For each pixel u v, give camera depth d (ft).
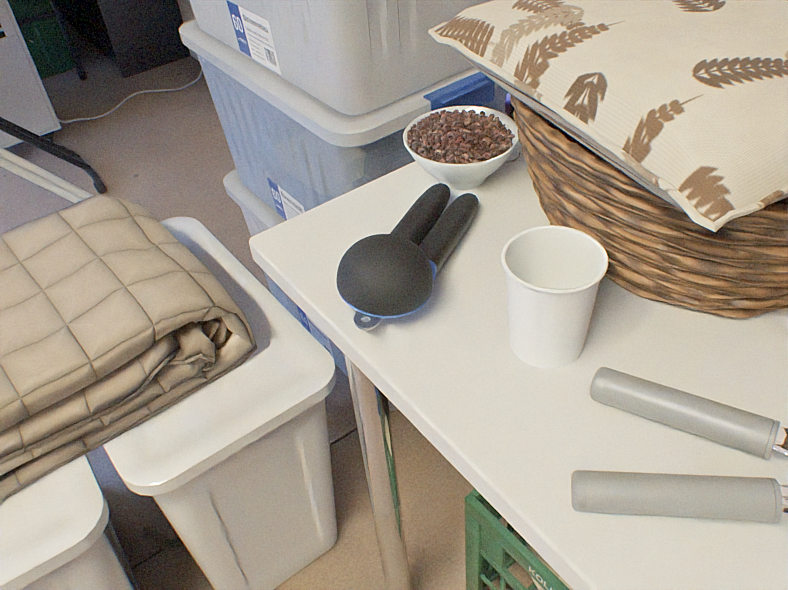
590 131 1.537
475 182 2.347
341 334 1.919
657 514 1.417
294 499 3.574
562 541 1.437
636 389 1.597
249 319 3.448
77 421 2.780
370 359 1.840
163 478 2.797
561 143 1.742
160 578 4.035
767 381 1.696
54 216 3.428
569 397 1.703
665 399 1.566
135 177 7.216
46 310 2.952
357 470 4.469
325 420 3.371
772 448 1.462
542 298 1.606
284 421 3.045
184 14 8.895
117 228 3.322
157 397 2.936
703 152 1.329
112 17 8.526
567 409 1.678
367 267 1.792
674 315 1.878
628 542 1.426
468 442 1.629
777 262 1.616
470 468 1.595
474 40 1.866
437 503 4.259
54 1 8.407
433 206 2.165
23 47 7.104
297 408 3.054
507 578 3.289
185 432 2.971
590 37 1.646
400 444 4.590
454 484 4.346
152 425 3.011
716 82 1.400
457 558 3.997
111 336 2.773
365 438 2.766
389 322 1.935
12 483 2.744
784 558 1.379
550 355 1.736
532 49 1.698
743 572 1.365
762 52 1.466
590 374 1.751
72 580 2.811
